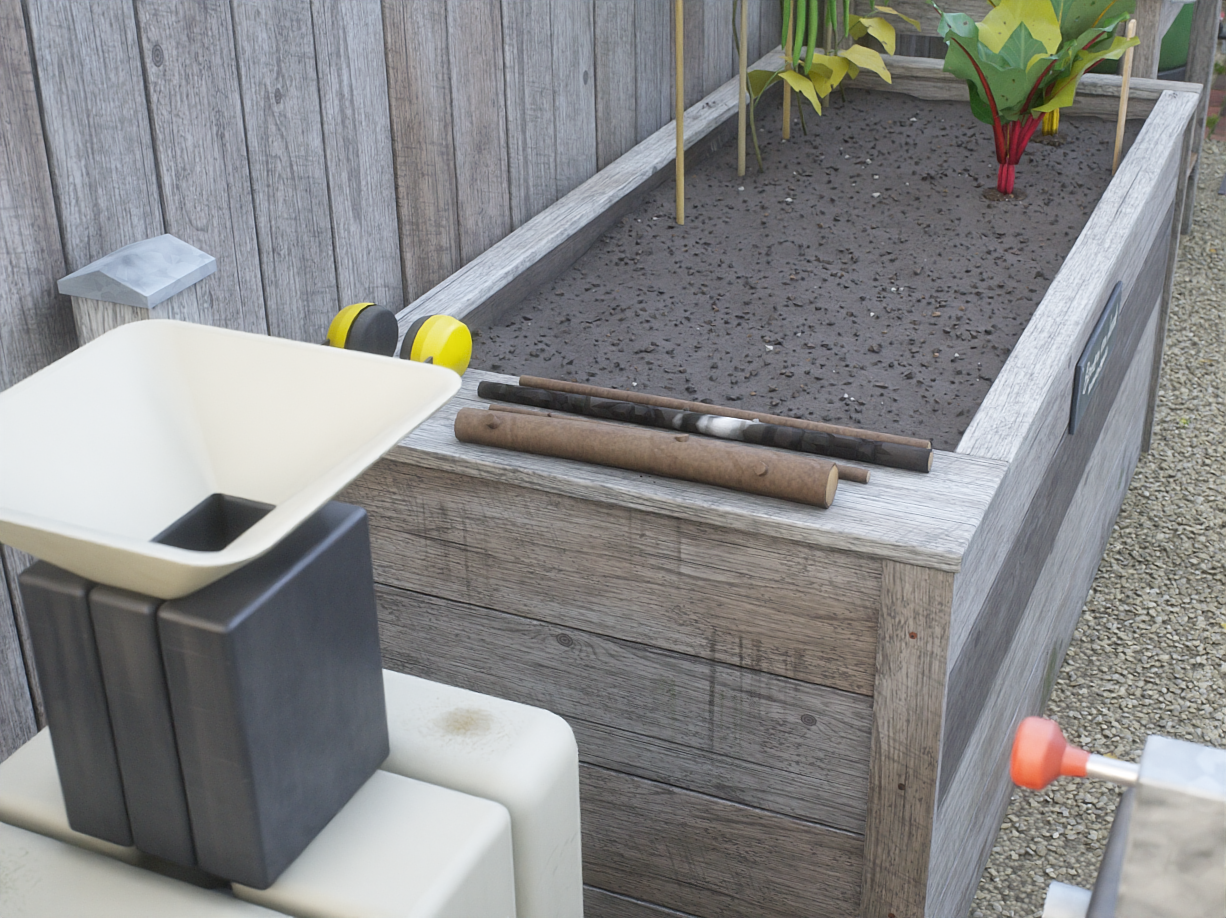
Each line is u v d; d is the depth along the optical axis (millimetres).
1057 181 2696
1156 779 836
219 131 1790
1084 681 2639
